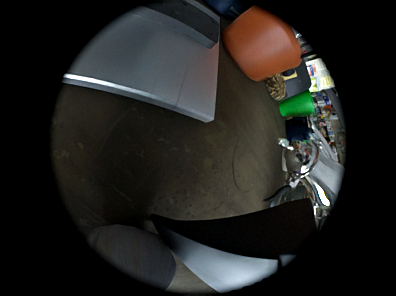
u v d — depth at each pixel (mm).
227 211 99
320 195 103
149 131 62
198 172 81
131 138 55
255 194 135
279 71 109
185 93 63
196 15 62
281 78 183
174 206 68
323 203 97
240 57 110
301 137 246
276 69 104
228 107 105
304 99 177
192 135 79
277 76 180
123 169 52
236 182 108
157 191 62
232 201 104
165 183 66
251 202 129
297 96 197
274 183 193
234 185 105
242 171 114
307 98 169
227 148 101
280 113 254
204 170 84
